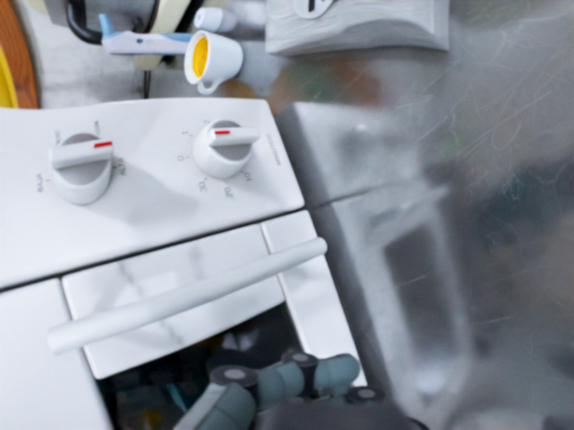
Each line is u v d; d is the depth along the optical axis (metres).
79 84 0.535
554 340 0.132
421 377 0.208
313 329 0.217
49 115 0.138
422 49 0.162
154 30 0.375
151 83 0.546
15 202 0.117
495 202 0.149
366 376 0.256
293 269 0.223
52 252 0.124
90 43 0.291
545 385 0.139
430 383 0.201
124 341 0.136
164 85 0.489
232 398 0.063
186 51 0.301
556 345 0.132
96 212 0.147
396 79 0.183
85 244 0.138
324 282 0.238
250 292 0.195
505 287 0.150
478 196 0.158
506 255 0.148
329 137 0.240
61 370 0.110
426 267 0.195
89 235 0.141
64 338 0.086
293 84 0.257
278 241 0.222
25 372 0.102
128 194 0.163
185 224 0.181
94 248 0.141
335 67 0.219
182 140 0.197
